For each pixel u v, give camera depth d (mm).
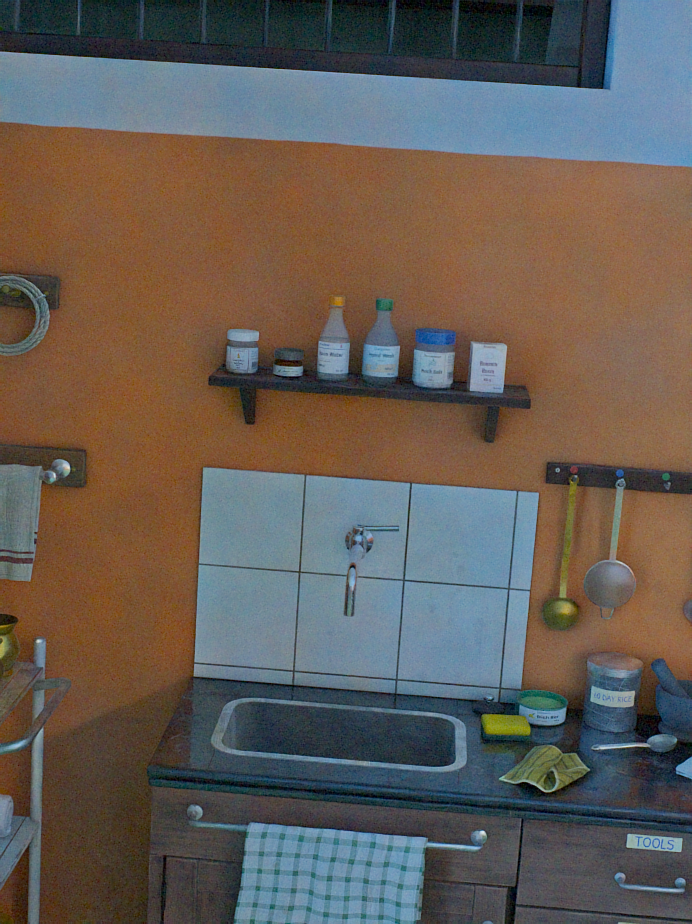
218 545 2855
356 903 2474
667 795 2506
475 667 2870
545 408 2770
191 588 2884
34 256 2777
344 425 2801
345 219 2726
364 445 2807
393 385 2662
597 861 2491
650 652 2850
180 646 2909
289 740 2811
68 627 2917
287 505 2831
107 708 2945
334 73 2678
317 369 2679
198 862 2540
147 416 2823
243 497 2834
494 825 2493
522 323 2742
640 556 2814
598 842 2485
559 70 2765
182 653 2912
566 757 2633
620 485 2737
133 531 2869
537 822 2485
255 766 2515
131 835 2995
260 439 2817
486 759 2607
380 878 2465
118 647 2918
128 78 2701
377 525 2827
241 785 2496
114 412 2826
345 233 2731
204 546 2858
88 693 2941
